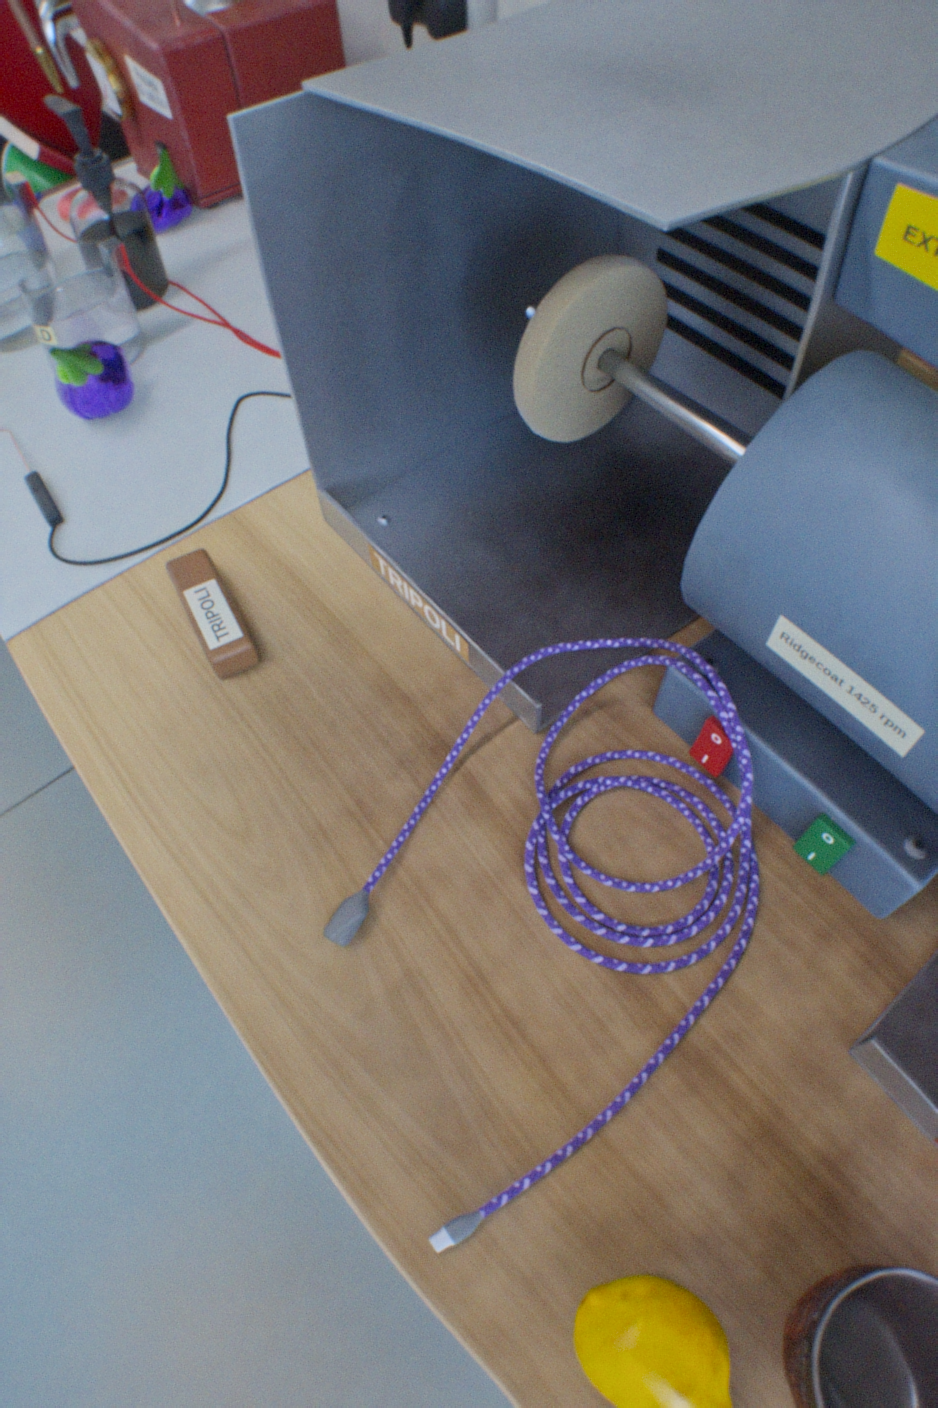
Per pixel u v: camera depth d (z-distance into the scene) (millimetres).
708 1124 347
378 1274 1058
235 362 633
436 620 470
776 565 311
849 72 296
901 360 530
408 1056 367
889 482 281
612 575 500
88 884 1367
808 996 372
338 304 426
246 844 422
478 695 464
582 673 464
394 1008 377
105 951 1307
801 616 312
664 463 549
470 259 460
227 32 657
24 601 515
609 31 337
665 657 410
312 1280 1054
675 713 431
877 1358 284
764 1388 288
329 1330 1015
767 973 379
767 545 311
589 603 490
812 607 306
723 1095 352
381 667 477
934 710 283
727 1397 263
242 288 691
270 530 537
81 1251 1065
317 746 451
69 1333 1010
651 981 379
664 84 300
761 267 445
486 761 442
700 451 553
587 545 514
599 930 388
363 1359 993
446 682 469
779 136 270
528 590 497
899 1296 280
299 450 575
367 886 397
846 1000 370
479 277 474
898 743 304
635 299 400
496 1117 352
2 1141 1148
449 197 417
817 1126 343
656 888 397
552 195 459
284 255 384
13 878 1377
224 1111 1178
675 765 432
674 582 495
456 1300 314
